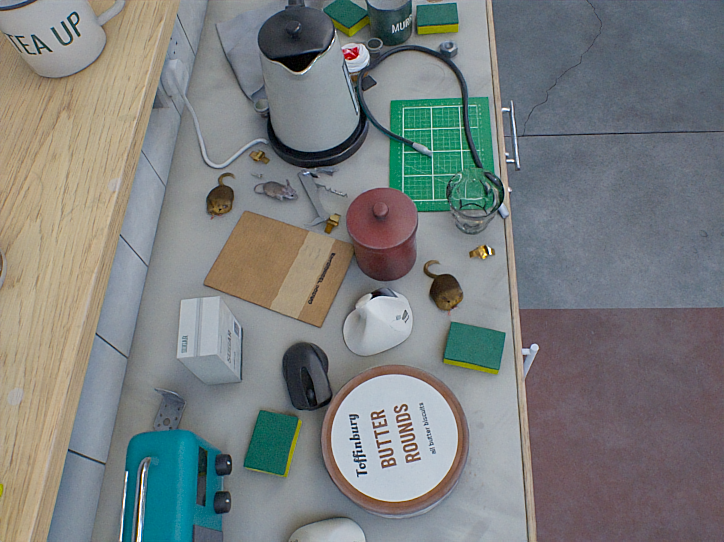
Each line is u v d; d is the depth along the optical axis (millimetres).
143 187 988
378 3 1179
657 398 1714
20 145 558
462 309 921
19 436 431
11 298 484
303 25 910
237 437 864
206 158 1090
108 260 507
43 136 560
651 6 2407
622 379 1748
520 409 846
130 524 673
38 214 519
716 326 1792
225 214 1039
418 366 887
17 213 522
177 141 1123
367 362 897
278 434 837
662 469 1628
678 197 2001
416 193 1019
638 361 1767
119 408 899
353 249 976
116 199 521
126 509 683
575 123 2176
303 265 975
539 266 1934
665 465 1631
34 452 424
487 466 815
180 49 1063
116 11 589
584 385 1751
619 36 2348
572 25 2396
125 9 631
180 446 710
